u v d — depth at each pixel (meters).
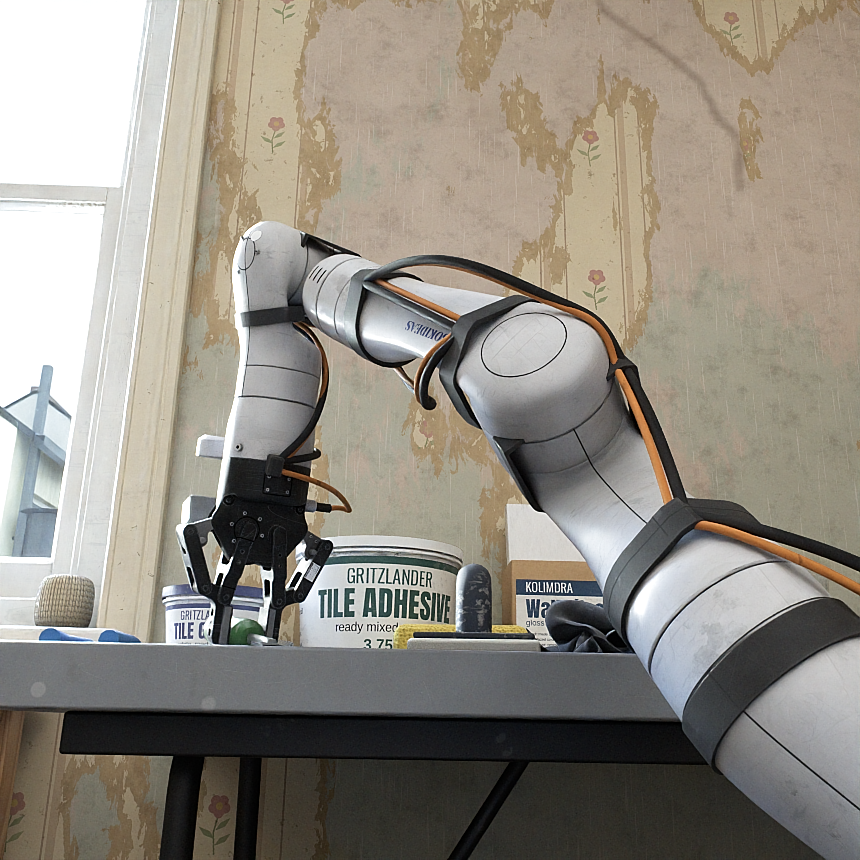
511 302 0.578
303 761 1.209
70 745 0.669
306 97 1.536
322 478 1.331
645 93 1.569
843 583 0.402
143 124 1.624
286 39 1.571
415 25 1.592
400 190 1.487
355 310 0.667
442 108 1.541
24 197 1.596
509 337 0.553
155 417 1.327
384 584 1.037
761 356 1.423
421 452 1.350
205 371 1.375
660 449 0.474
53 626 1.249
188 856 0.695
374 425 1.360
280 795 1.195
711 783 1.223
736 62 1.598
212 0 1.562
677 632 0.414
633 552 0.450
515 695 0.636
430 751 0.678
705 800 1.216
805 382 1.412
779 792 0.379
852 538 1.337
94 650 0.634
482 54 1.579
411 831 1.188
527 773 1.217
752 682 0.380
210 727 0.677
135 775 1.195
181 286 1.392
